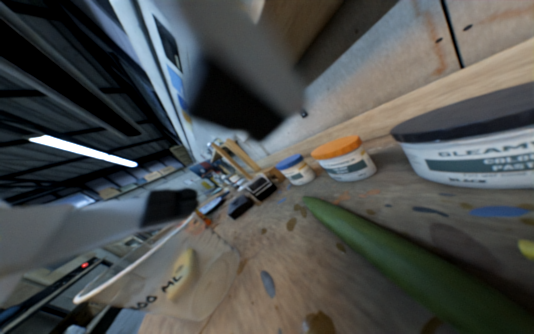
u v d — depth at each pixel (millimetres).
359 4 202
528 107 60
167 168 4212
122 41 935
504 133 69
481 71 165
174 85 796
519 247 62
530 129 63
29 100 1560
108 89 1898
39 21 1164
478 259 65
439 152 94
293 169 252
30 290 994
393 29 201
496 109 70
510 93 77
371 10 200
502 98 77
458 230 79
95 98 796
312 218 158
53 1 1084
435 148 94
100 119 971
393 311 64
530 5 140
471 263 65
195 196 53
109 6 661
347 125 318
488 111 72
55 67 583
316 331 71
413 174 139
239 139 837
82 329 1024
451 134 79
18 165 2160
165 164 4500
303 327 75
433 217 92
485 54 174
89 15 934
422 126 97
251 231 203
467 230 77
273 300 96
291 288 98
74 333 988
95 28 973
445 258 71
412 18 185
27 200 2772
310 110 387
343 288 82
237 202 324
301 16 190
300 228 152
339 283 85
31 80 590
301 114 409
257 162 855
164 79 825
